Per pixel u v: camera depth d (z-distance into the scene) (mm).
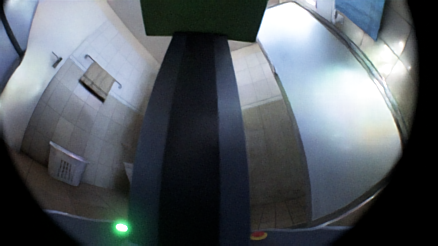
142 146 216
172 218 119
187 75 367
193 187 171
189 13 472
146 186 159
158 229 95
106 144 1073
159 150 217
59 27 693
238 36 545
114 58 1604
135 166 183
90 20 1125
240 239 85
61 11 690
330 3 579
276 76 694
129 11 1771
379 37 215
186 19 491
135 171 176
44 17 481
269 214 454
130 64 1889
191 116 280
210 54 444
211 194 163
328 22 694
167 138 237
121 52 1759
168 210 131
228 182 181
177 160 207
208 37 526
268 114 1340
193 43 485
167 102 300
